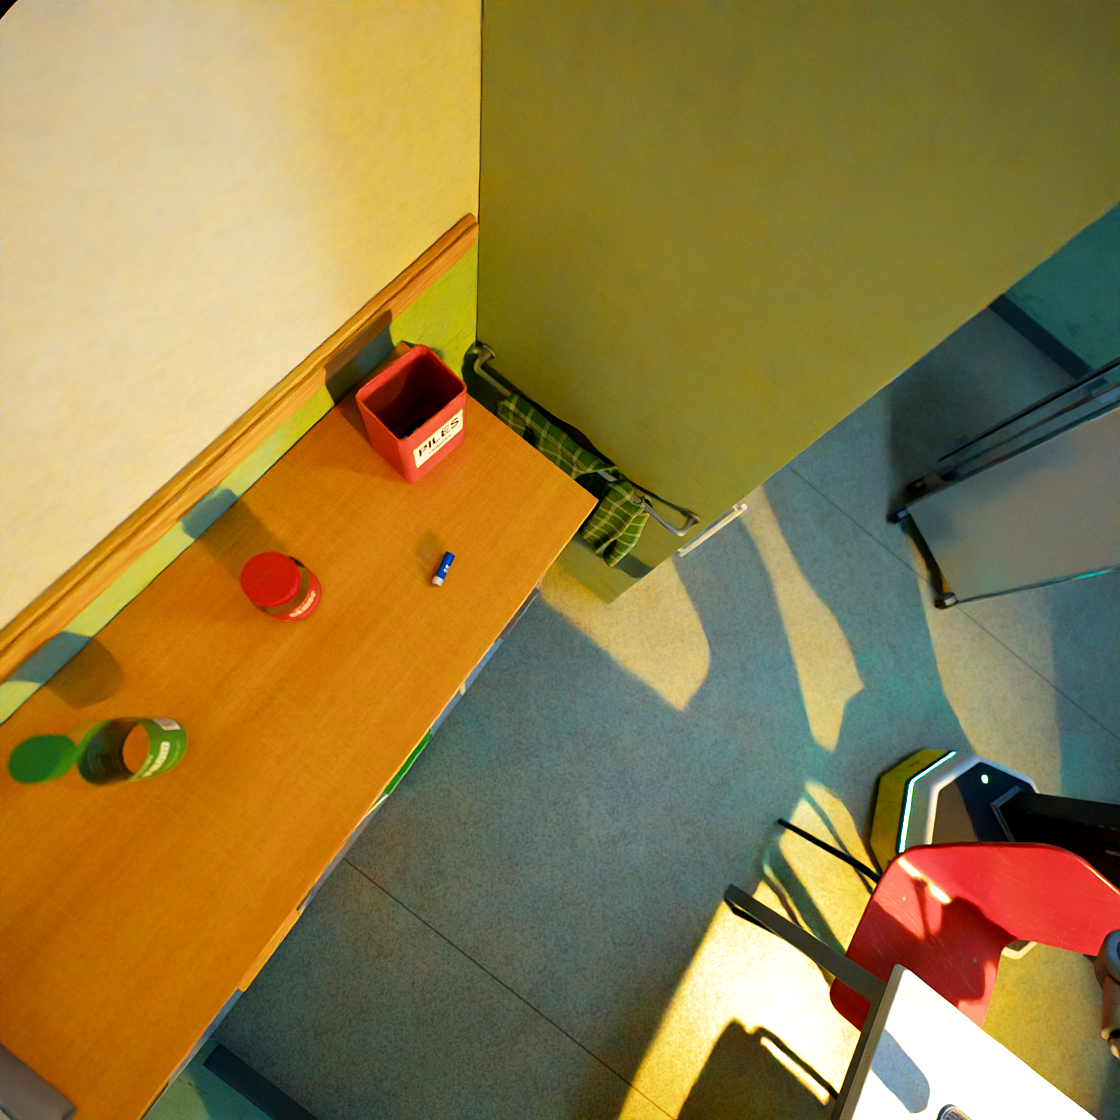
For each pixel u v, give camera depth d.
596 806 1.664
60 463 0.475
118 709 0.634
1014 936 1.341
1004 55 0.369
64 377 0.432
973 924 1.358
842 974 1.154
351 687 0.695
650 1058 1.530
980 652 2.119
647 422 0.927
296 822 0.645
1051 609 2.251
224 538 0.704
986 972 1.341
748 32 0.443
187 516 0.657
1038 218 0.422
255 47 0.403
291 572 0.613
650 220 0.628
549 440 1.046
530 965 1.520
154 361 0.491
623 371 0.863
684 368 0.776
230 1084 1.258
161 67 0.362
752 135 0.498
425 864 1.524
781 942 1.686
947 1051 0.986
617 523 1.136
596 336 0.839
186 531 0.673
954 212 0.451
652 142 0.558
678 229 0.615
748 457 0.838
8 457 0.434
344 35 0.455
